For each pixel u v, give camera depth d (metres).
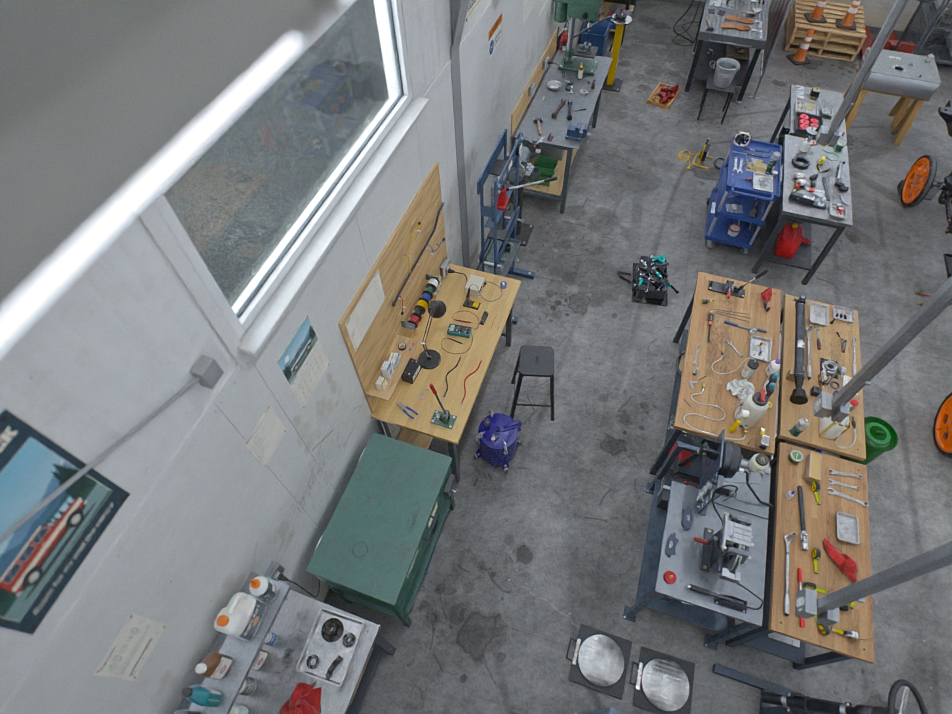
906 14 8.246
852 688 3.632
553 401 4.612
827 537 3.385
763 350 4.120
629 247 5.989
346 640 3.057
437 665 3.776
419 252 3.965
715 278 4.538
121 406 1.764
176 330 1.914
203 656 2.598
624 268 5.817
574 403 4.917
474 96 4.291
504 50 4.729
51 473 1.568
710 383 3.973
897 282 5.637
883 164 6.717
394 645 3.851
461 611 3.969
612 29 8.360
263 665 3.011
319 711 2.871
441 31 3.392
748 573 3.279
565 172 5.852
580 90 6.110
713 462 3.447
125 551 1.935
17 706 1.644
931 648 3.750
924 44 8.142
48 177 0.226
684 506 3.520
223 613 2.492
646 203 6.383
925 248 5.903
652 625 3.888
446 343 4.246
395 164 3.253
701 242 6.012
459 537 4.270
